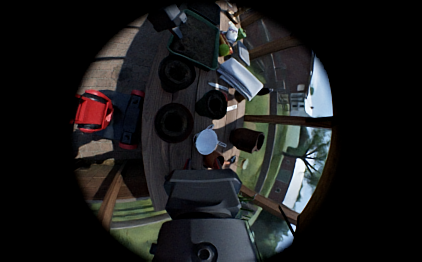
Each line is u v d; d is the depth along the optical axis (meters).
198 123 0.363
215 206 0.065
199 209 0.061
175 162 0.327
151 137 0.261
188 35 0.213
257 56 0.466
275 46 0.306
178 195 0.081
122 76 0.571
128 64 0.568
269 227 18.455
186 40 0.217
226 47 0.304
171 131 0.241
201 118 0.368
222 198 0.078
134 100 0.562
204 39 0.254
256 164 3.183
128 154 0.764
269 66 0.779
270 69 0.779
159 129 0.203
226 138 0.486
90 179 0.320
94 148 0.499
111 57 0.411
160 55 0.214
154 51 0.688
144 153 0.253
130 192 0.422
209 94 0.274
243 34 0.334
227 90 0.434
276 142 5.786
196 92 0.339
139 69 0.663
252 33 1.244
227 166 0.540
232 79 0.363
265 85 0.815
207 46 0.272
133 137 0.649
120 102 0.537
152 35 0.583
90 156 0.465
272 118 0.413
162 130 0.203
